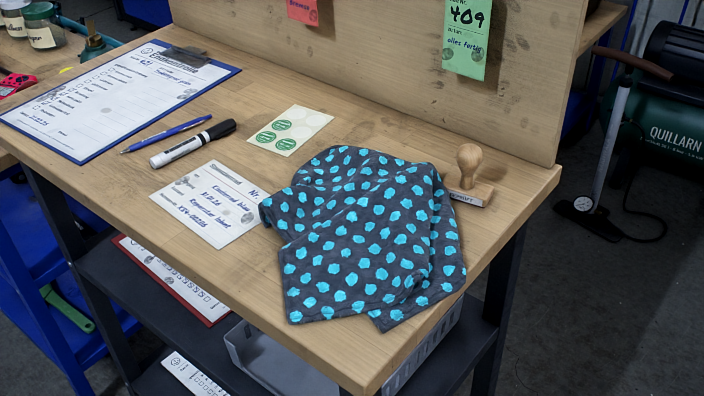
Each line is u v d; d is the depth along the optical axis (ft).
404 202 2.301
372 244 2.236
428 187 2.357
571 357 5.847
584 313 6.241
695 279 6.526
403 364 2.916
